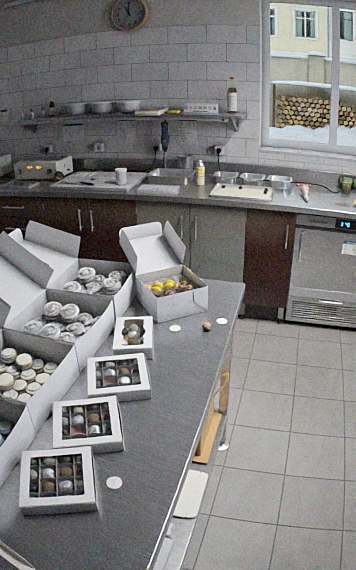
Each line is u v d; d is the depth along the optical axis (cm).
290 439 211.5
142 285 152.8
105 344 136.6
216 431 188.4
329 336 293.7
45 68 328.9
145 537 75.9
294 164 316.6
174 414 108.7
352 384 246.9
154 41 298.6
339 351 277.6
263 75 307.8
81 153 357.9
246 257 289.7
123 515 80.8
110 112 329.1
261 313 313.8
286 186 295.2
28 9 305.6
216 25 281.5
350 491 177.1
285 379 255.2
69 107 317.1
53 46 317.8
